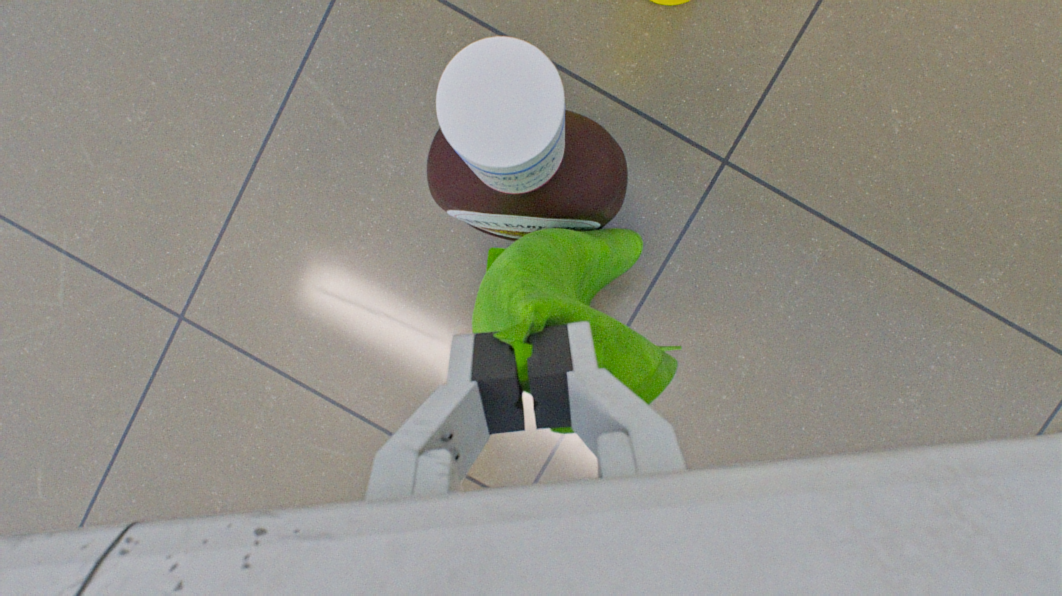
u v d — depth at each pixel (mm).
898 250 391
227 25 396
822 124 385
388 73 395
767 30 380
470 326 412
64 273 422
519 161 162
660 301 403
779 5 377
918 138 383
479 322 285
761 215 393
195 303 420
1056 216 384
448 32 390
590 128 248
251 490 434
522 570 67
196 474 435
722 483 75
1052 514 67
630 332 144
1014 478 71
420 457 92
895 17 375
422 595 66
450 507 76
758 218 393
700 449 414
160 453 435
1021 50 373
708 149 390
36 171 415
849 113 383
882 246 391
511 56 160
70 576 72
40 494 443
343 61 395
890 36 376
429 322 413
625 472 86
